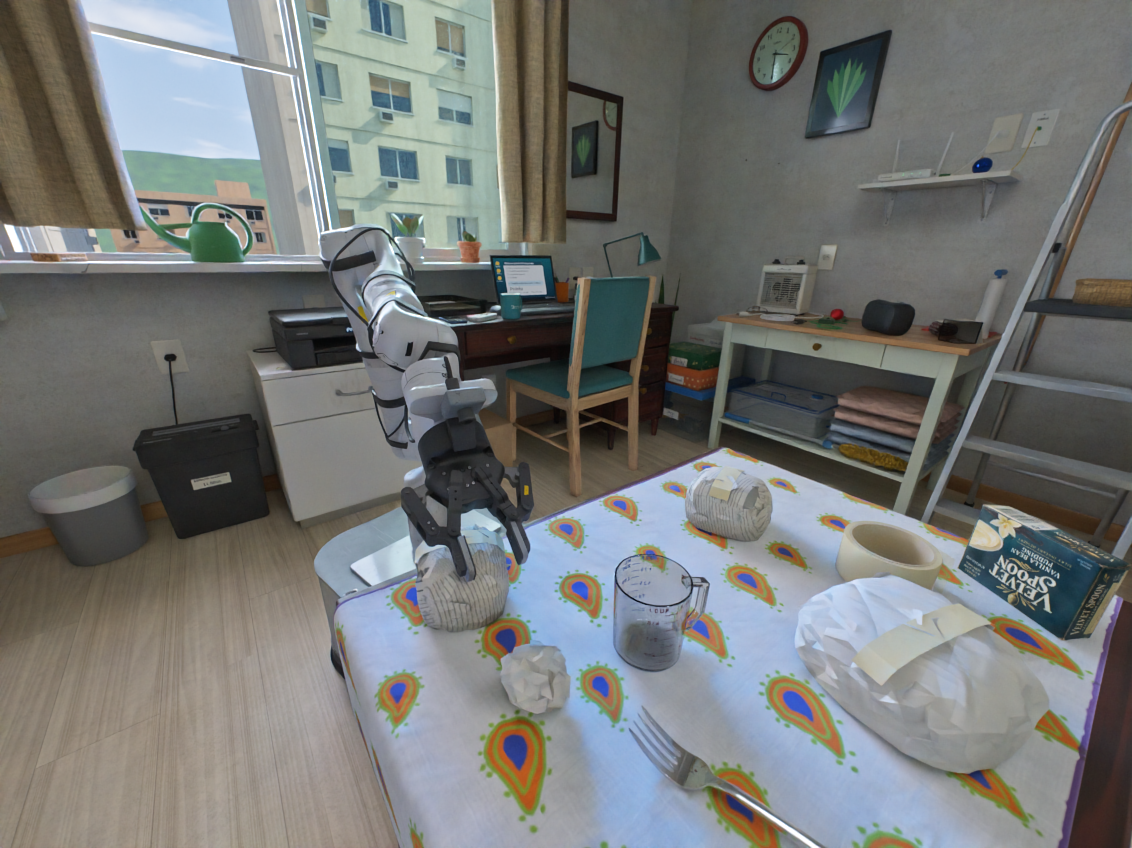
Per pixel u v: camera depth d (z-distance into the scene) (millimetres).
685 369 2504
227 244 1561
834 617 386
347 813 866
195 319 1675
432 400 444
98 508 1465
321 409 1596
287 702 1072
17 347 1436
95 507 1459
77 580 1450
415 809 305
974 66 1776
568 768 327
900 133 1991
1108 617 476
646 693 383
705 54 2599
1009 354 1865
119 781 914
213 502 1671
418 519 418
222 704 1066
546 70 1953
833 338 1886
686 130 2789
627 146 2621
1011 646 365
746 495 570
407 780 319
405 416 552
